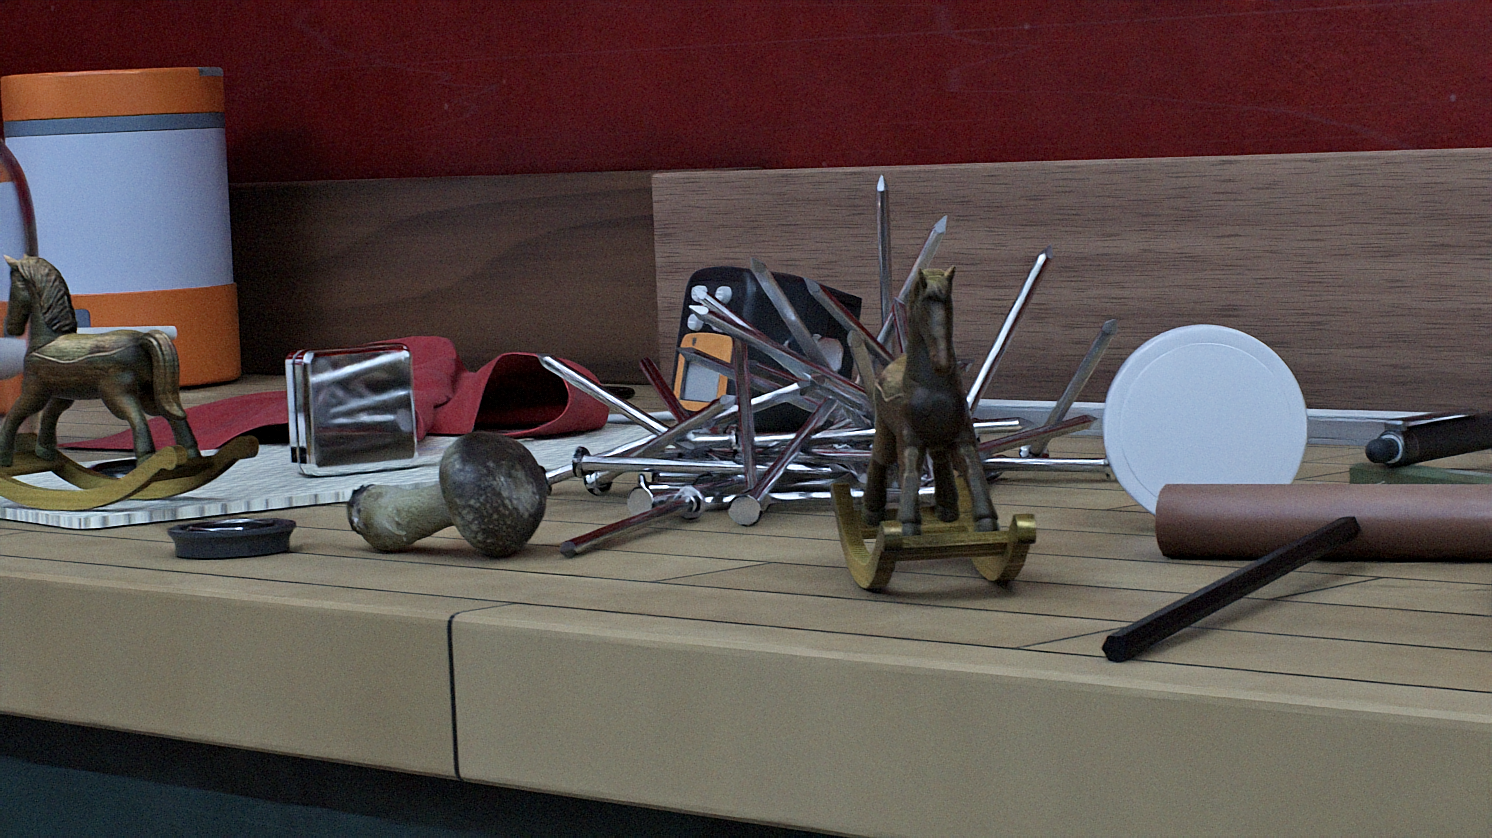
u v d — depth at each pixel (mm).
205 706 953
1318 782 704
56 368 1139
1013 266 1372
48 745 1051
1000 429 1102
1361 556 901
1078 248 1350
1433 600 828
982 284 1384
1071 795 748
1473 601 824
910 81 1516
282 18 1804
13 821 1067
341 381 1202
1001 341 1107
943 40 1501
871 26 1529
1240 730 716
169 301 1708
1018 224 1369
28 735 1058
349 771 954
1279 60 1384
